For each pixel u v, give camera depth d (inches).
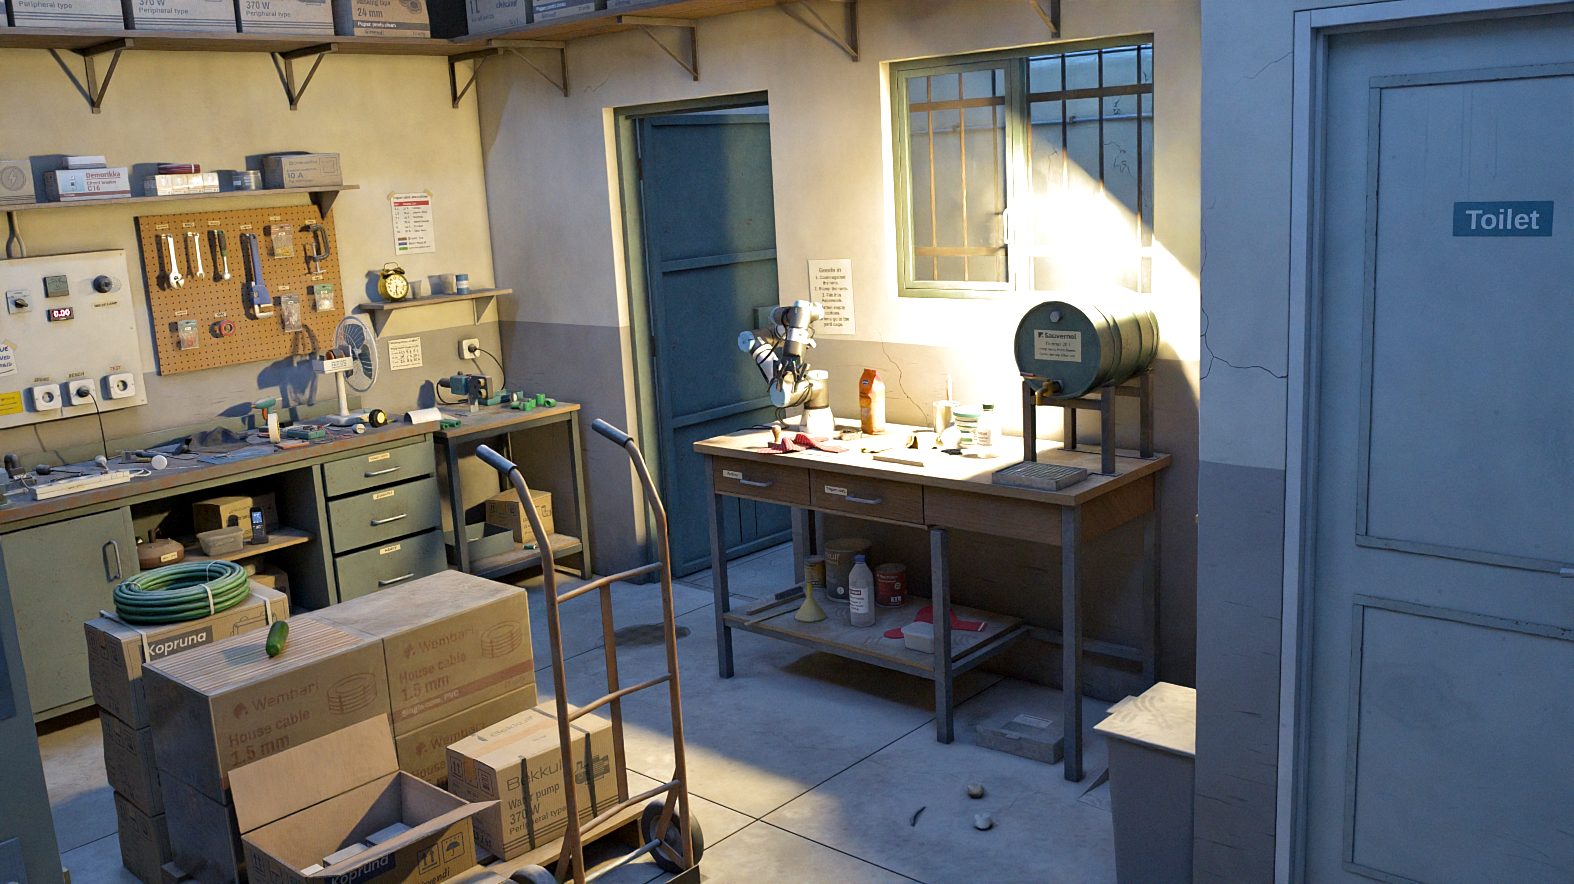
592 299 225.27
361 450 200.48
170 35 180.45
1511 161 88.81
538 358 238.36
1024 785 150.09
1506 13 86.28
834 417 193.82
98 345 188.34
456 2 231.23
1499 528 93.72
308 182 206.21
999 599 180.09
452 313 236.97
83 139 188.07
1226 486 104.66
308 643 131.23
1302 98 95.08
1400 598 99.37
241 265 206.34
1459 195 91.40
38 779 59.31
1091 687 172.82
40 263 181.51
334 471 196.47
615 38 209.59
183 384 202.33
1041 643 176.82
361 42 201.73
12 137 181.15
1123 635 168.13
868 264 184.32
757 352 181.94
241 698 121.04
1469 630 96.41
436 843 120.90
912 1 171.36
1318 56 94.84
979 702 173.71
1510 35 87.40
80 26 172.39
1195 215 151.34
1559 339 88.89
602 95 214.09
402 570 206.78
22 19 166.79
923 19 170.77
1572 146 86.21
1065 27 157.69
